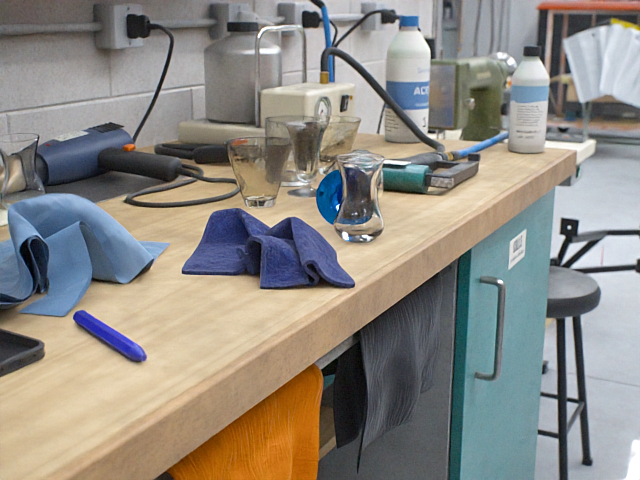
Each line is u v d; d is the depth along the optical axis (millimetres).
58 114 1542
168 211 1219
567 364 3012
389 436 1468
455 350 1381
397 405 1184
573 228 3139
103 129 1448
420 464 1452
